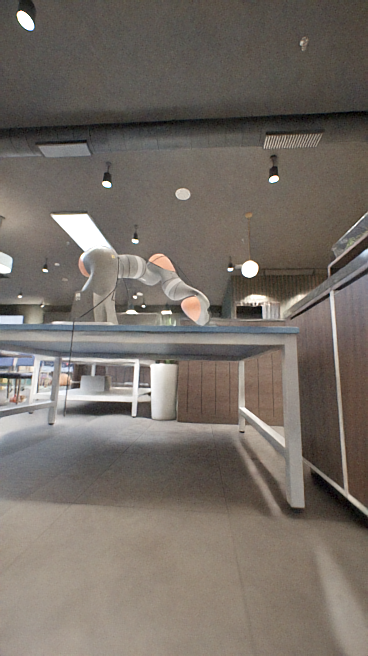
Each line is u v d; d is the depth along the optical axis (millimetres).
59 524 790
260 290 5707
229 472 1248
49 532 749
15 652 429
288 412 950
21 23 1506
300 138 2161
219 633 469
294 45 1764
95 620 488
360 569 636
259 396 2486
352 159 2671
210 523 816
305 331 1164
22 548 679
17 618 488
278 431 2208
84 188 3195
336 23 1650
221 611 513
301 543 729
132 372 5975
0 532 744
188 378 2565
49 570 607
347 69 1894
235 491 1045
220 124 2147
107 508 890
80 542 709
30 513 846
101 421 2451
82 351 2162
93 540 719
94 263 1160
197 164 2785
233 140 2213
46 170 2923
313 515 879
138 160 2753
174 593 552
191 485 1091
